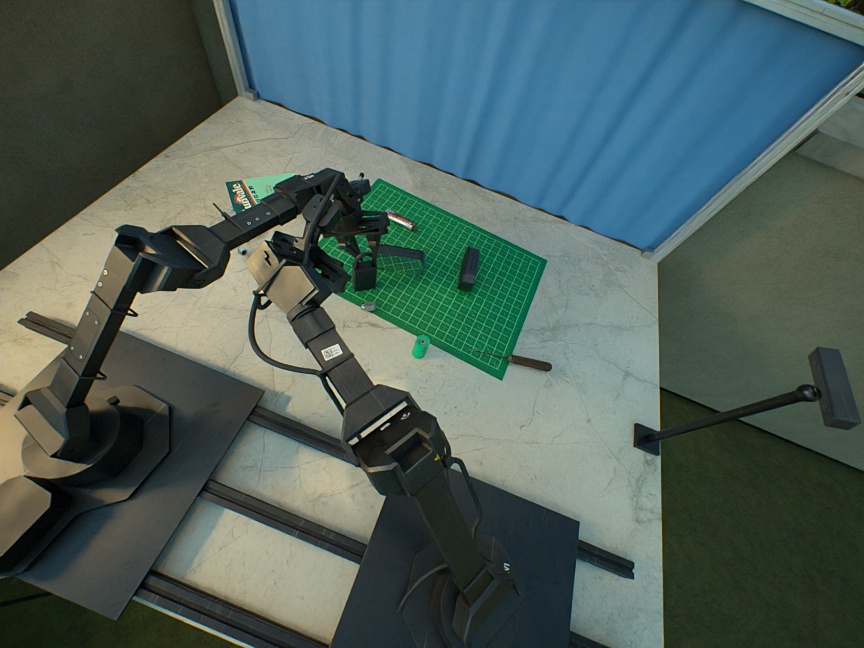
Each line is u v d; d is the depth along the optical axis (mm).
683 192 1018
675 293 1455
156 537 568
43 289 766
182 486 607
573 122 964
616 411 877
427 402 799
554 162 1066
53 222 1069
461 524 428
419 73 991
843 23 654
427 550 620
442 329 898
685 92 838
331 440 694
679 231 1078
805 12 659
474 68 946
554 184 1129
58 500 539
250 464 674
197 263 495
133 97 1144
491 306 963
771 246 1174
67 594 517
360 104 1139
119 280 439
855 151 896
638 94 874
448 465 424
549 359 916
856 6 3077
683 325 1576
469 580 447
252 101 1212
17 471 577
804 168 977
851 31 658
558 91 927
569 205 1176
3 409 615
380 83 1052
